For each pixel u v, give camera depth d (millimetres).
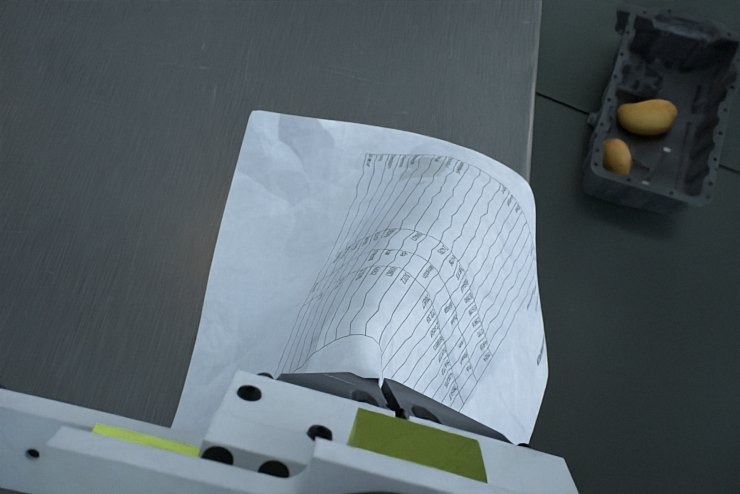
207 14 433
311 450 138
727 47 1318
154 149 391
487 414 313
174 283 357
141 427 146
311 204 376
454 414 194
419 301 266
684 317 1190
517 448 165
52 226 369
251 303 343
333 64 420
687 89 1367
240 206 376
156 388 335
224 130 398
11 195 376
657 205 1226
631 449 1096
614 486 1072
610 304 1197
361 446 127
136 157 388
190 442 146
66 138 392
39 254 362
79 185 380
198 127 398
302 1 440
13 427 142
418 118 405
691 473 1084
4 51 416
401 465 125
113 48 420
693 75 1380
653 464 1087
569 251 1237
